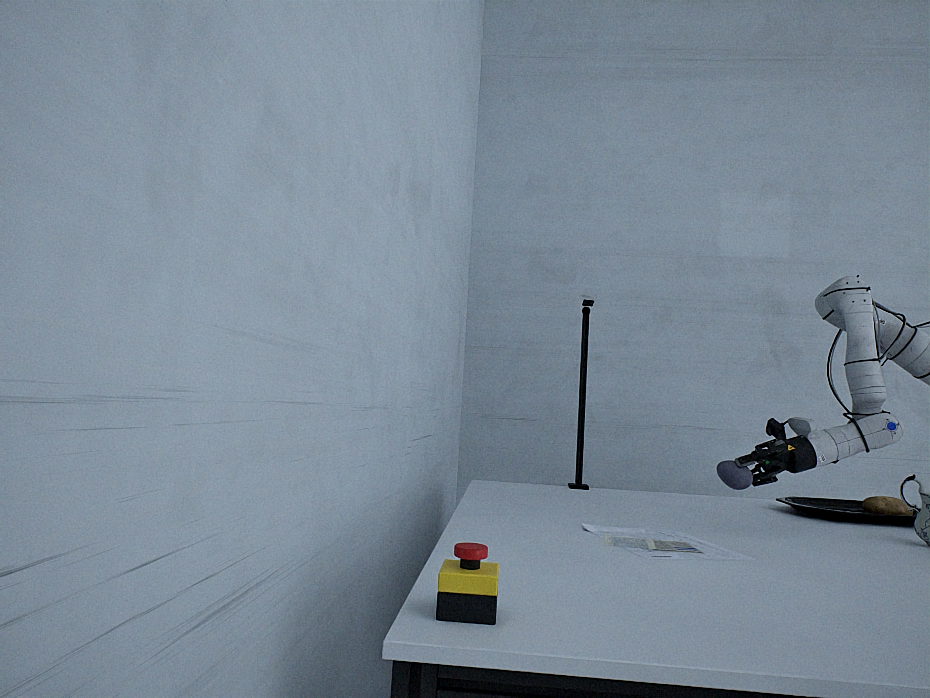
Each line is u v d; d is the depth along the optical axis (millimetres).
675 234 2749
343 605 1005
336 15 825
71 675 388
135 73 420
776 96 2757
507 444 2742
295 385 744
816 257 2692
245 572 632
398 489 1417
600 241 2773
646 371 2716
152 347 455
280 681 744
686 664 671
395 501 1389
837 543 1405
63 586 377
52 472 364
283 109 668
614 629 766
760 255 2712
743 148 2752
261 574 672
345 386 953
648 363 2717
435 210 1750
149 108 437
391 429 1307
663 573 1050
